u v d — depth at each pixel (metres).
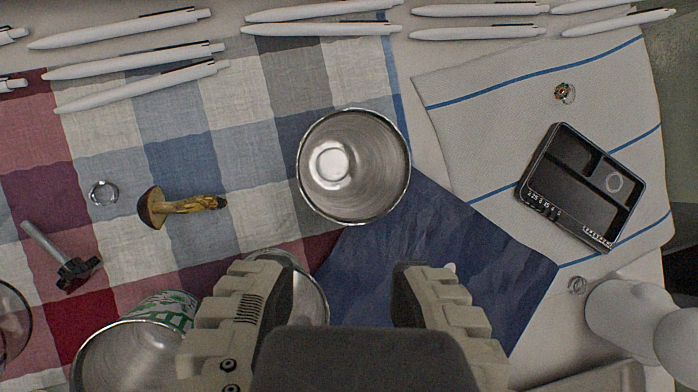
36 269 0.316
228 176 0.338
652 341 0.350
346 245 0.353
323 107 0.350
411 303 0.114
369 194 0.317
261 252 0.318
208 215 0.338
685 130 1.461
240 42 0.332
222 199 0.332
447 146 0.375
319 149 0.350
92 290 0.325
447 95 0.370
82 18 0.309
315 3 0.342
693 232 0.817
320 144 0.350
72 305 0.323
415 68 0.364
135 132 0.322
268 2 0.335
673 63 1.428
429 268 0.130
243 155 0.340
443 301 0.113
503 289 0.381
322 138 0.348
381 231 0.367
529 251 0.389
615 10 0.400
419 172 0.365
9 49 0.301
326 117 0.256
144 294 0.333
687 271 1.090
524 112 0.388
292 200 0.351
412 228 0.372
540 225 0.401
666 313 0.352
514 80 0.383
